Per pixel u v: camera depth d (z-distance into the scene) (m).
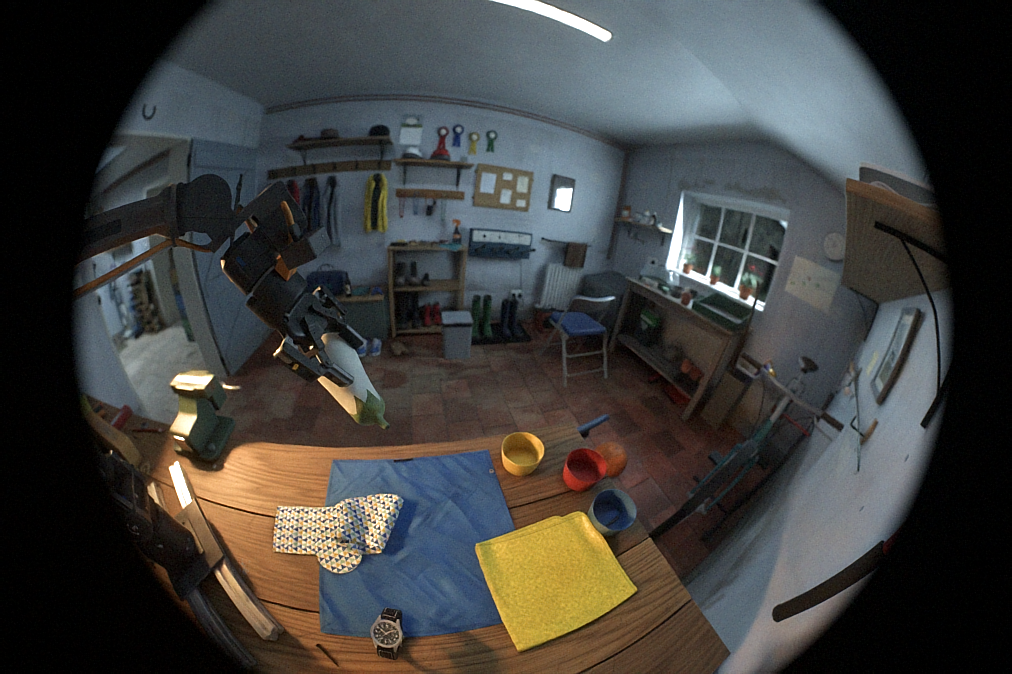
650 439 1.556
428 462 0.410
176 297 1.166
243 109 0.905
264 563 0.136
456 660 0.115
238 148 1.015
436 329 2.551
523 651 0.136
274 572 0.134
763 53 0.293
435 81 1.553
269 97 1.059
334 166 1.783
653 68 0.953
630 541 0.290
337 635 0.099
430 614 0.171
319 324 0.262
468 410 1.689
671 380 1.906
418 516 0.309
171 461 0.147
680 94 1.125
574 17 0.670
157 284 1.137
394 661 0.094
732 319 1.526
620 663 0.103
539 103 1.947
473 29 0.863
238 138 1.012
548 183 2.577
